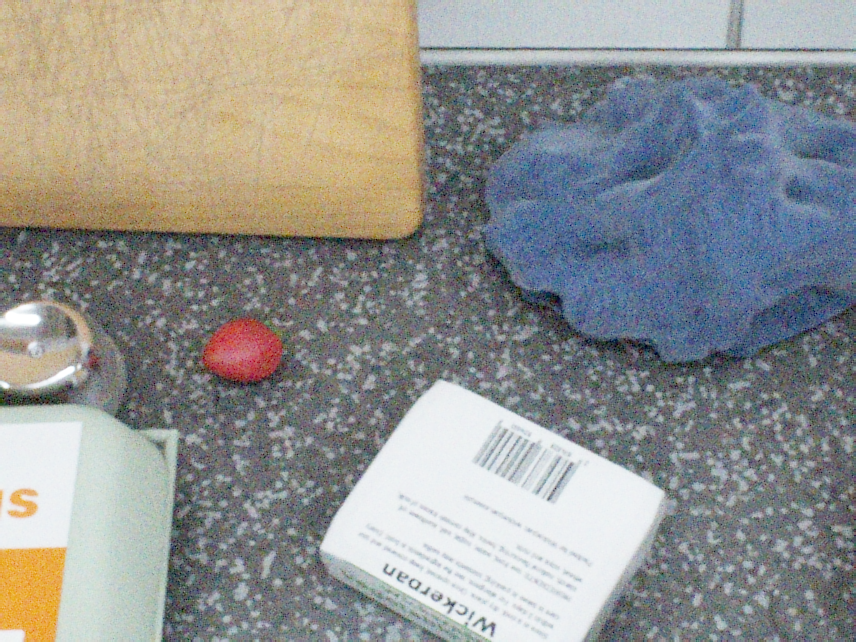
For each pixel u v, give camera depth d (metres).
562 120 0.638
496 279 0.602
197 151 0.591
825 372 0.573
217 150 0.590
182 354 0.595
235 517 0.561
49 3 0.557
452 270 0.606
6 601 0.474
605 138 0.582
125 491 0.498
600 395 0.575
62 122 0.589
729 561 0.540
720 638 0.527
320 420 0.577
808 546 0.540
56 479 0.493
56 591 0.474
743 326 0.559
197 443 0.576
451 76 0.653
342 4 0.546
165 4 0.553
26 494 0.491
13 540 0.483
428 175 0.629
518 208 0.571
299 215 0.605
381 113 0.572
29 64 0.574
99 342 0.572
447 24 0.644
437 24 0.644
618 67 0.649
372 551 0.525
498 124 0.639
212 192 0.602
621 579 0.520
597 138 0.584
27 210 0.617
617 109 0.579
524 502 0.530
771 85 0.639
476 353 0.587
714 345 0.564
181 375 0.591
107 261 0.619
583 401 0.574
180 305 0.606
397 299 0.601
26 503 0.489
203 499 0.565
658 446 0.563
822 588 0.533
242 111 0.578
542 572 0.517
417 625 0.534
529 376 0.581
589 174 0.566
